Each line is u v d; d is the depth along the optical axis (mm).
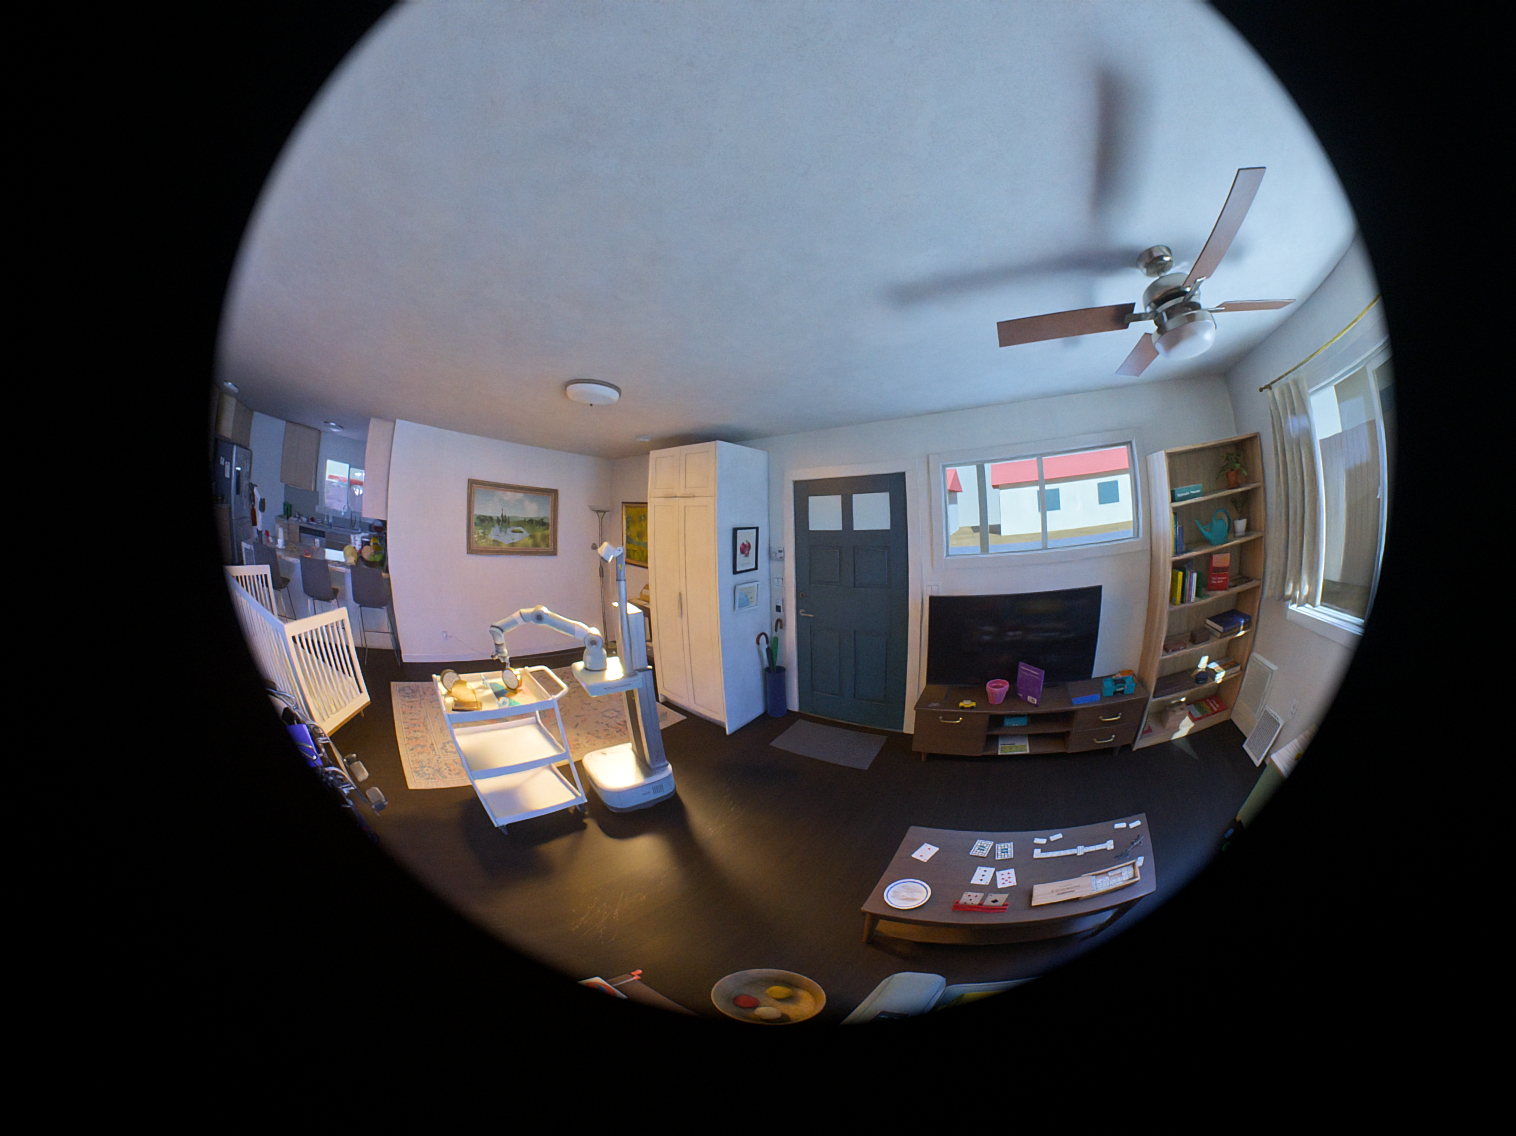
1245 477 1105
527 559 3166
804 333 1328
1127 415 1771
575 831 780
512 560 3002
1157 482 1474
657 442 3318
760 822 1176
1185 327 553
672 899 513
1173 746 760
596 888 436
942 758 1663
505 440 3101
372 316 682
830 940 338
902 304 1122
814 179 632
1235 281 573
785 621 2774
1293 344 540
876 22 283
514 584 2952
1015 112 403
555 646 3158
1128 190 482
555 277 850
